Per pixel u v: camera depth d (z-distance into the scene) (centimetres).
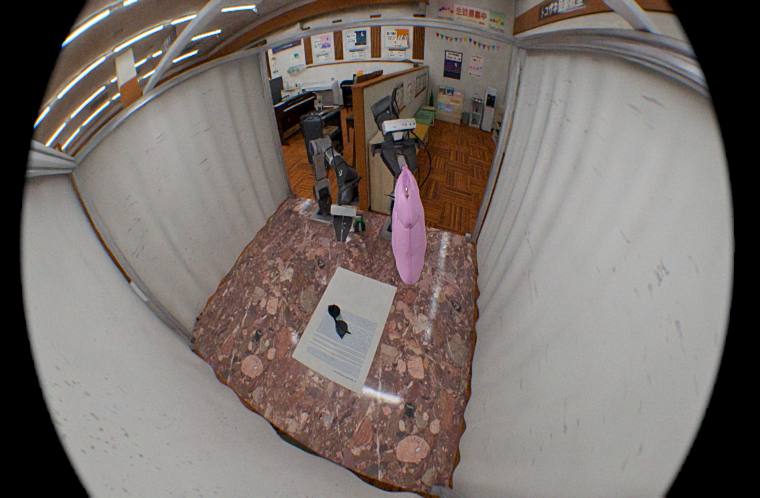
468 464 39.1
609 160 15.5
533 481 14.9
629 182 11.7
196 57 515.8
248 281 90.8
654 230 7.2
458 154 381.7
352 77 574.1
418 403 59.3
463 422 115.6
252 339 72.4
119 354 10.5
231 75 65.6
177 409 17.4
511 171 64.1
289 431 52.0
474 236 102.9
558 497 8.5
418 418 56.1
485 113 472.8
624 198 12.9
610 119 13.7
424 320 79.0
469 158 372.6
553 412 18.8
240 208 96.0
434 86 511.6
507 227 63.9
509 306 49.0
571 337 20.8
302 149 408.5
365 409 58.6
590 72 16.0
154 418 10.0
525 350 35.3
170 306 58.3
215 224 81.6
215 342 69.1
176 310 61.8
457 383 62.4
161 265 53.6
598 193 18.7
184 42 18.5
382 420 56.2
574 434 12.7
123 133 25.7
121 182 29.9
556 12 114.1
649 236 8.1
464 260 97.7
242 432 32.9
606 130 15.2
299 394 60.7
